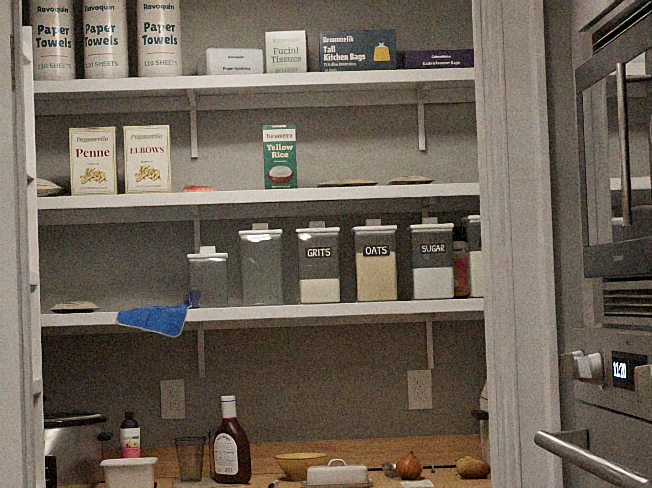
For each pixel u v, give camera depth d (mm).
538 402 2646
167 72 4349
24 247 2671
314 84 4295
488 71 2679
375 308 4277
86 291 4522
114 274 4527
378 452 4528
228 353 4533
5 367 2569
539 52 2657
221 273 4541
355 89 4539
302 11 4582
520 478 2638
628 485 1835
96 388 4512
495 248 2668
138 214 4517
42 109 4516
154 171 4291
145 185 4289
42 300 4515
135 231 4535
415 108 4586
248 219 4551
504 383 2650
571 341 2668
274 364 4538
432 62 4378
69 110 4520
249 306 4541
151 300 4529
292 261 4552
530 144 2662
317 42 4580
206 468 4504
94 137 4287
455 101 4572
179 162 4548
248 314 4261
